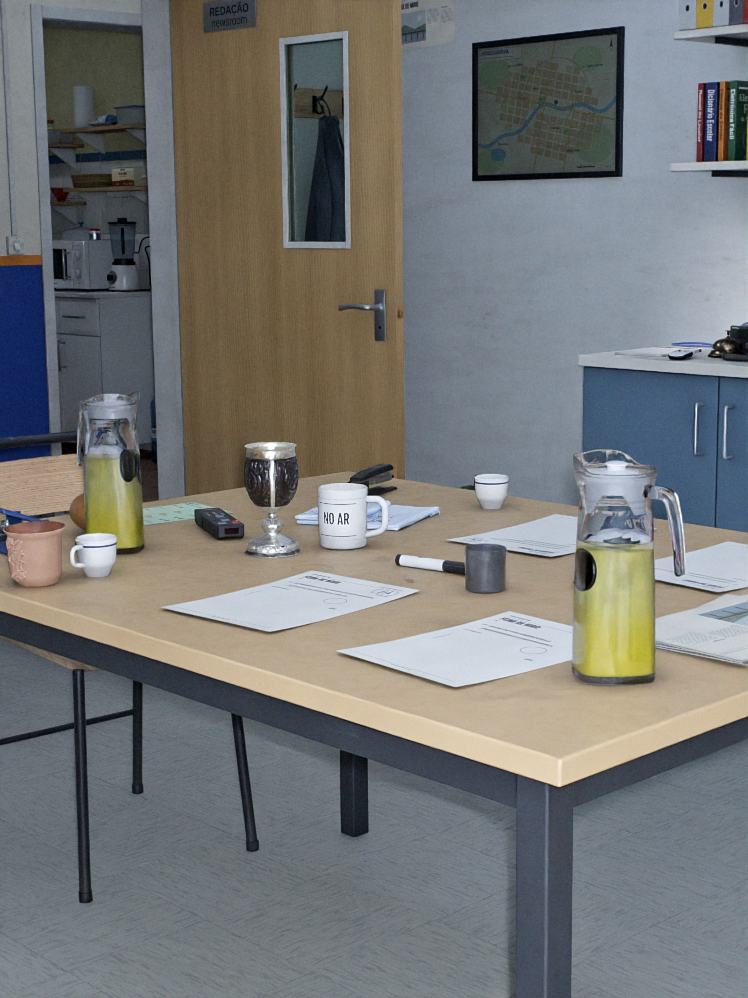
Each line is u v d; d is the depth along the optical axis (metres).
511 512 2.910
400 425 4.822
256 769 3.853
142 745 4.037
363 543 2.611
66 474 3.477
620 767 1.759
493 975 2.797
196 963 2.854
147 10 5.375
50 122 9.292
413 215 5.755
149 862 3.304
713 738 1.876
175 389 5.532
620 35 4.994
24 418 6.767
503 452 5.589
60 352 8.722
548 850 1.674
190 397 5.415
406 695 1.808
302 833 3.450
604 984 2.760
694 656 1.954
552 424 5.414
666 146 4.944
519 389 5.499
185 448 5.468
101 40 8.993
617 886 3.161
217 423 5.342
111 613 2.198
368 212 4.770
